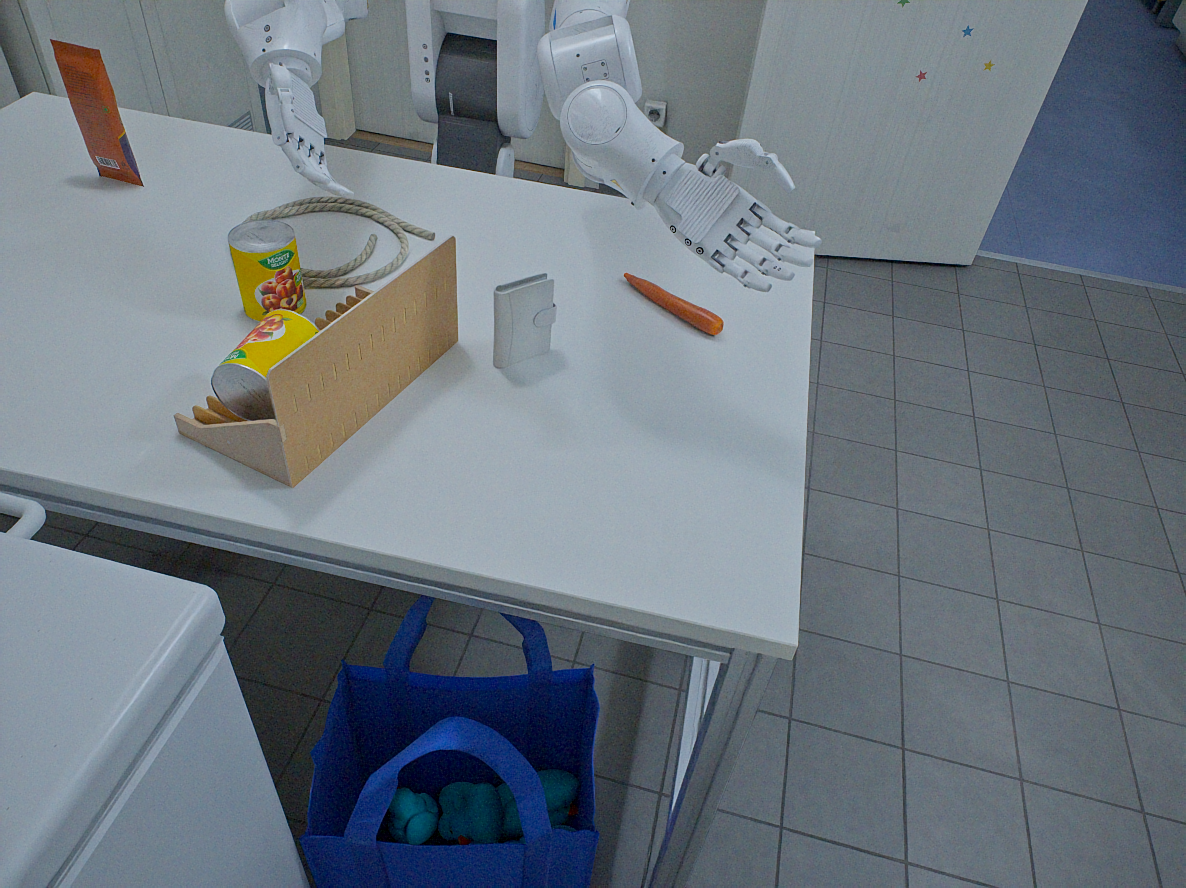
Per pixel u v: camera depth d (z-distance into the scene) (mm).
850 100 2406
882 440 2136
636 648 1639
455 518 871
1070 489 2062
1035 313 2620
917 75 2361
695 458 964
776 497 930
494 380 1035
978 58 2331
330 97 2985
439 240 1255
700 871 1353
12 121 1412
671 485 930
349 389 908
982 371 2381
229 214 1260
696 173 876
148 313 1074
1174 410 2321
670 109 2742
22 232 1181
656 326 1143
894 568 1837
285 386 811
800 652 1663
